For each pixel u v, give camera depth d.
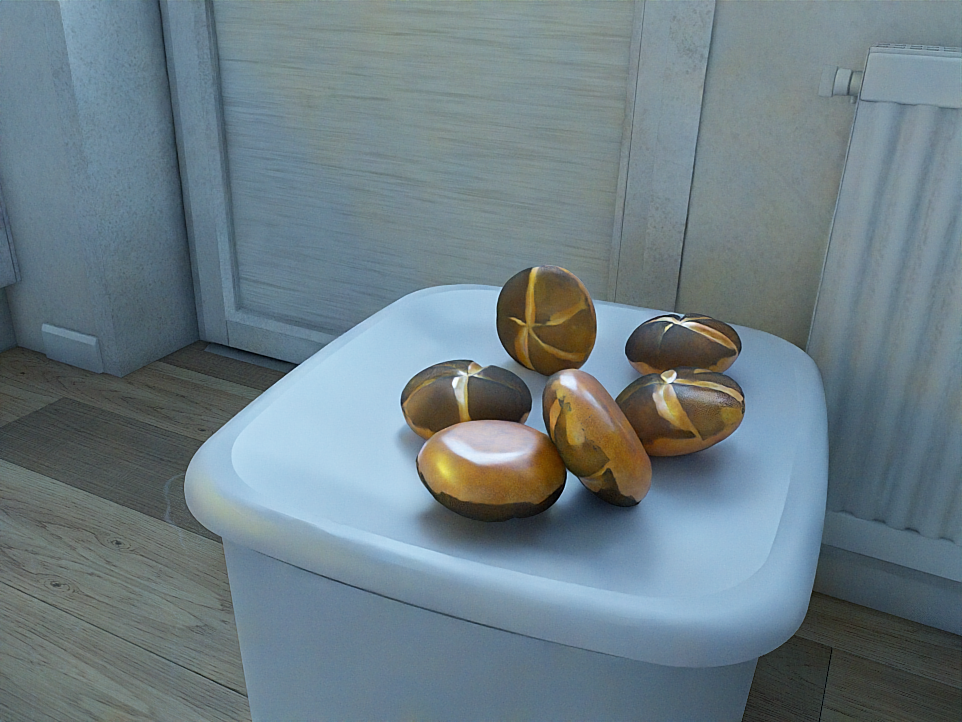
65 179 1.470
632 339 0.787
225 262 1.628
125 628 1.004
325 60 1.392
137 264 1.573
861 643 1.015
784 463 0.636
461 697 0.543
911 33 0.840
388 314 0.877
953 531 0.906
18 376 1.588
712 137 0.961
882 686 0.955
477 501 0.542
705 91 0.947
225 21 1.453
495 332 0.883
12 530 1.167
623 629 0.478
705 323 0.773
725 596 0.497
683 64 0.943
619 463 0.553
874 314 0.857
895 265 0.832
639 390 0.667
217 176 1.560
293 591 0.568
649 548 0.562
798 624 0.501
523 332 0.776
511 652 0.512
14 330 1.699
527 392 0.691
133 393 1.540
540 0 1.200
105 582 1.076
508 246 1.365
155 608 1.036
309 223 1.530
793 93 0.907
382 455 0.658
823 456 0.654
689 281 1.035
